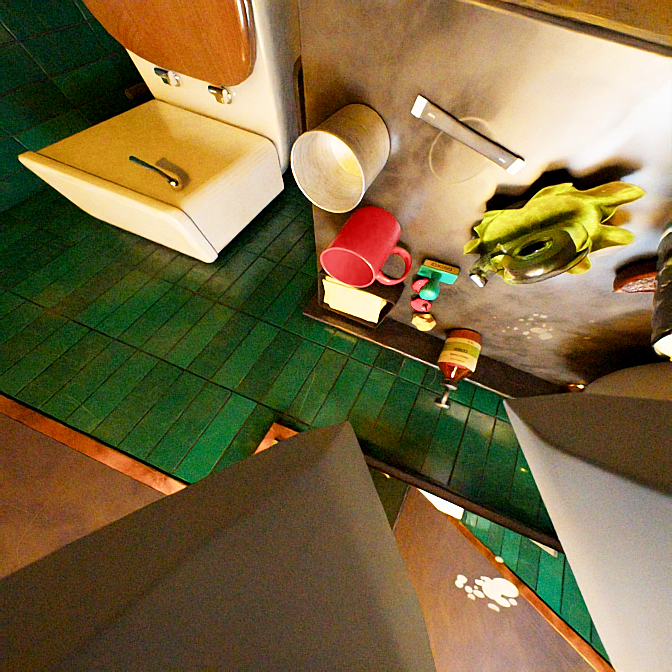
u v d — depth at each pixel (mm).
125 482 414
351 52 171
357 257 347
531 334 404
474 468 474
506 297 344
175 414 465
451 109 178
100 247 609
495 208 232
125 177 472
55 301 537
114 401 465
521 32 135
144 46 467
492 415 522
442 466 470
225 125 580
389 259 370
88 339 509
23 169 621
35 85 573
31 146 613
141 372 491
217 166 513
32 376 469
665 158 158
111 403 463
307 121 228
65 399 458
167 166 497
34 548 370
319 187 237
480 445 494
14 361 478
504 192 216
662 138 150
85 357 494
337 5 153
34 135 609
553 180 193
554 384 544
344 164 250
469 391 540
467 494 455
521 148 182
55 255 586
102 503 400
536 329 385
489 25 137
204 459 439
